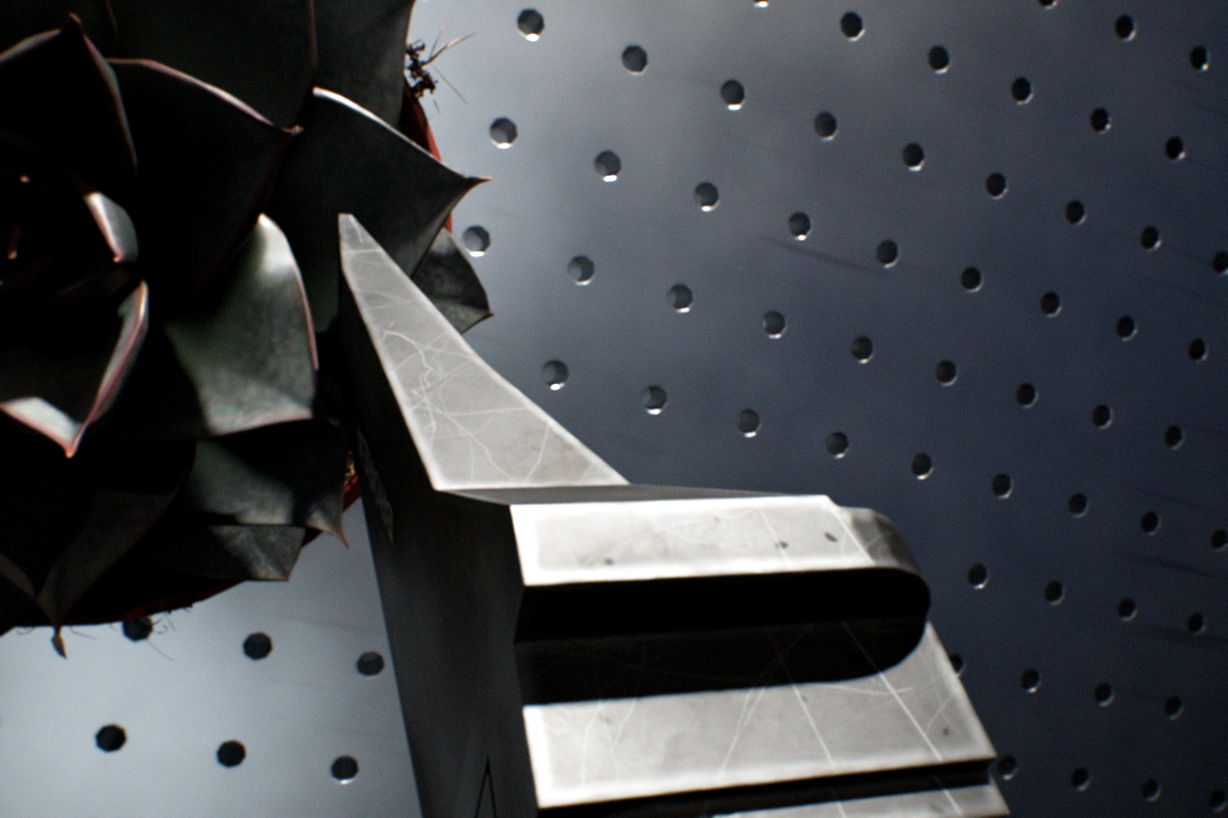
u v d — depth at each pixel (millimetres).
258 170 113
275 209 135
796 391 263
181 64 126
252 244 126
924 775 65
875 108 261
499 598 69
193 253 118
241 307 126
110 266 105
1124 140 281
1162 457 294
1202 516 300
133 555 153
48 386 111
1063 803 297
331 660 239
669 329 252
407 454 93
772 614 68
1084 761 298
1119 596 295
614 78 243
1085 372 285
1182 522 298
